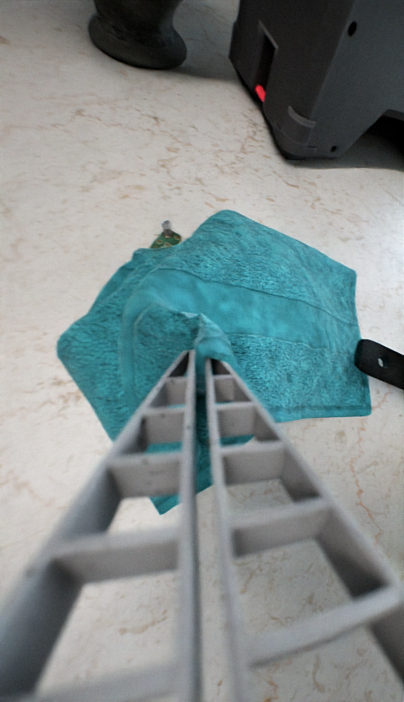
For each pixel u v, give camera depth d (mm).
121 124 195
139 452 57
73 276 151
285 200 229
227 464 52
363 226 256
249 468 54
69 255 153
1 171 152
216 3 311
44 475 120
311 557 152
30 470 118
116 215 171
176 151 205
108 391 117
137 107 206
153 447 129
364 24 144
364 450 184
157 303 100
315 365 167
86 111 187
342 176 271
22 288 139
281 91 202
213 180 208
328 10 138
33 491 116
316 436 175
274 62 196
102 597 113
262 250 154
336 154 249
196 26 276
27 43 187
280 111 213
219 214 151
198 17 284
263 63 220
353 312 210
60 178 165
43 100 177
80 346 111
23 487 115
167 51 222
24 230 147
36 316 138
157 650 114
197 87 239
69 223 158
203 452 138
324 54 158
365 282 232
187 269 119
